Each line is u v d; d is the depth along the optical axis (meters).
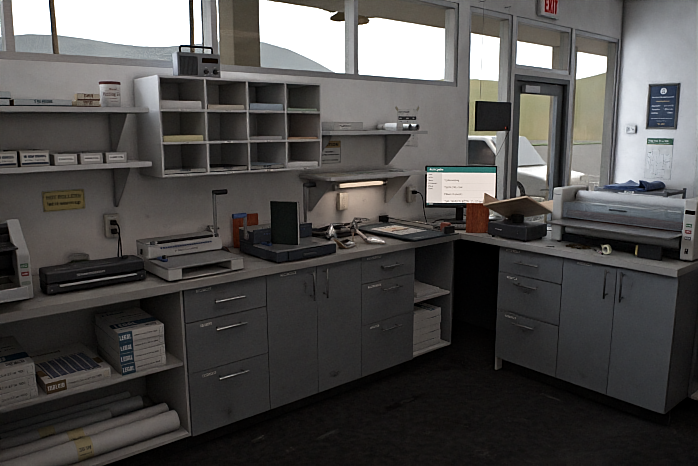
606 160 6.559
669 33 5.957
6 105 2.421
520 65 5.235
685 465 2.788
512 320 3.793
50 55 2.801
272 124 3.433
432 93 4.536
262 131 3.526
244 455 2.926
